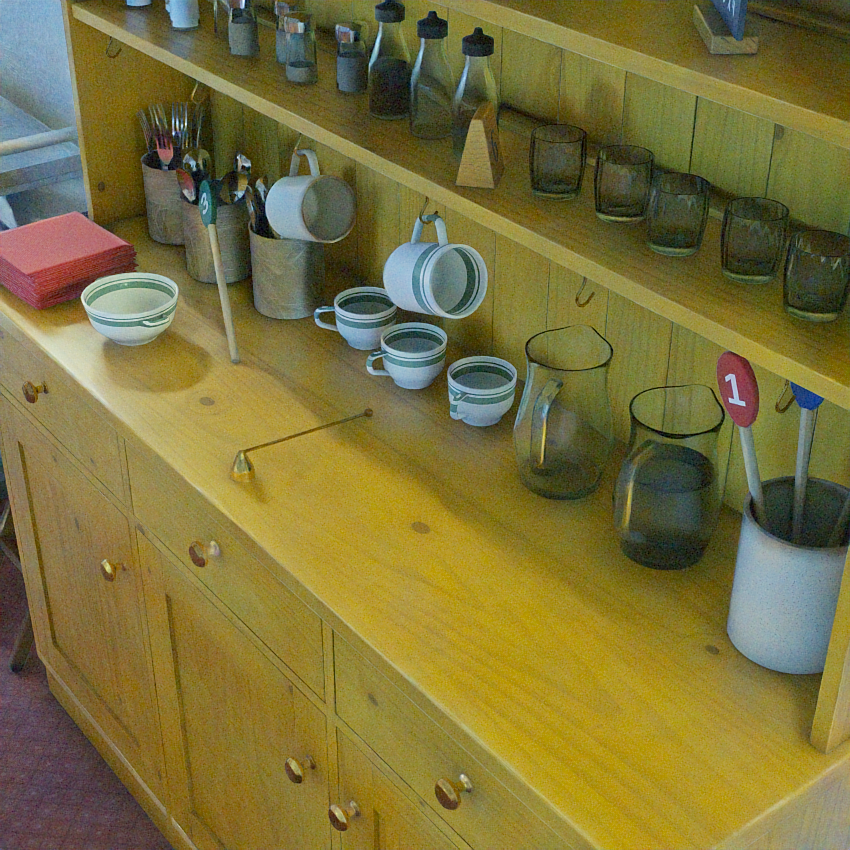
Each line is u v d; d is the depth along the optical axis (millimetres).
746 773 1266
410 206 1947
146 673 2126
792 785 1254
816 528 1422
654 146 1534
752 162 1430
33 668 2722
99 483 2021
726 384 1337
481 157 1475
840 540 1384
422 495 1639
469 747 1318
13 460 2334
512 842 1373
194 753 2090
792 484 1401
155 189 2187
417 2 1789
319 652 1595
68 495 2182
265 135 2206
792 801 1246
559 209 1446
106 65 2179
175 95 2275
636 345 1661
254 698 1824
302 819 1802
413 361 1807
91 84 2177
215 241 1984
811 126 1083
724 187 1471
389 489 1650
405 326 1872
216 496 1636
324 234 1766
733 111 1429
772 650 1370
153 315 1901
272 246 1955
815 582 1316
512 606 1467
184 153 2164
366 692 1530
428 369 1819
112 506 2007
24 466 2311
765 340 1205
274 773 1852
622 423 1728
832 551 1296
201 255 2090
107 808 2418
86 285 2076
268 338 1967
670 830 1209
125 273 1992
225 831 2090
